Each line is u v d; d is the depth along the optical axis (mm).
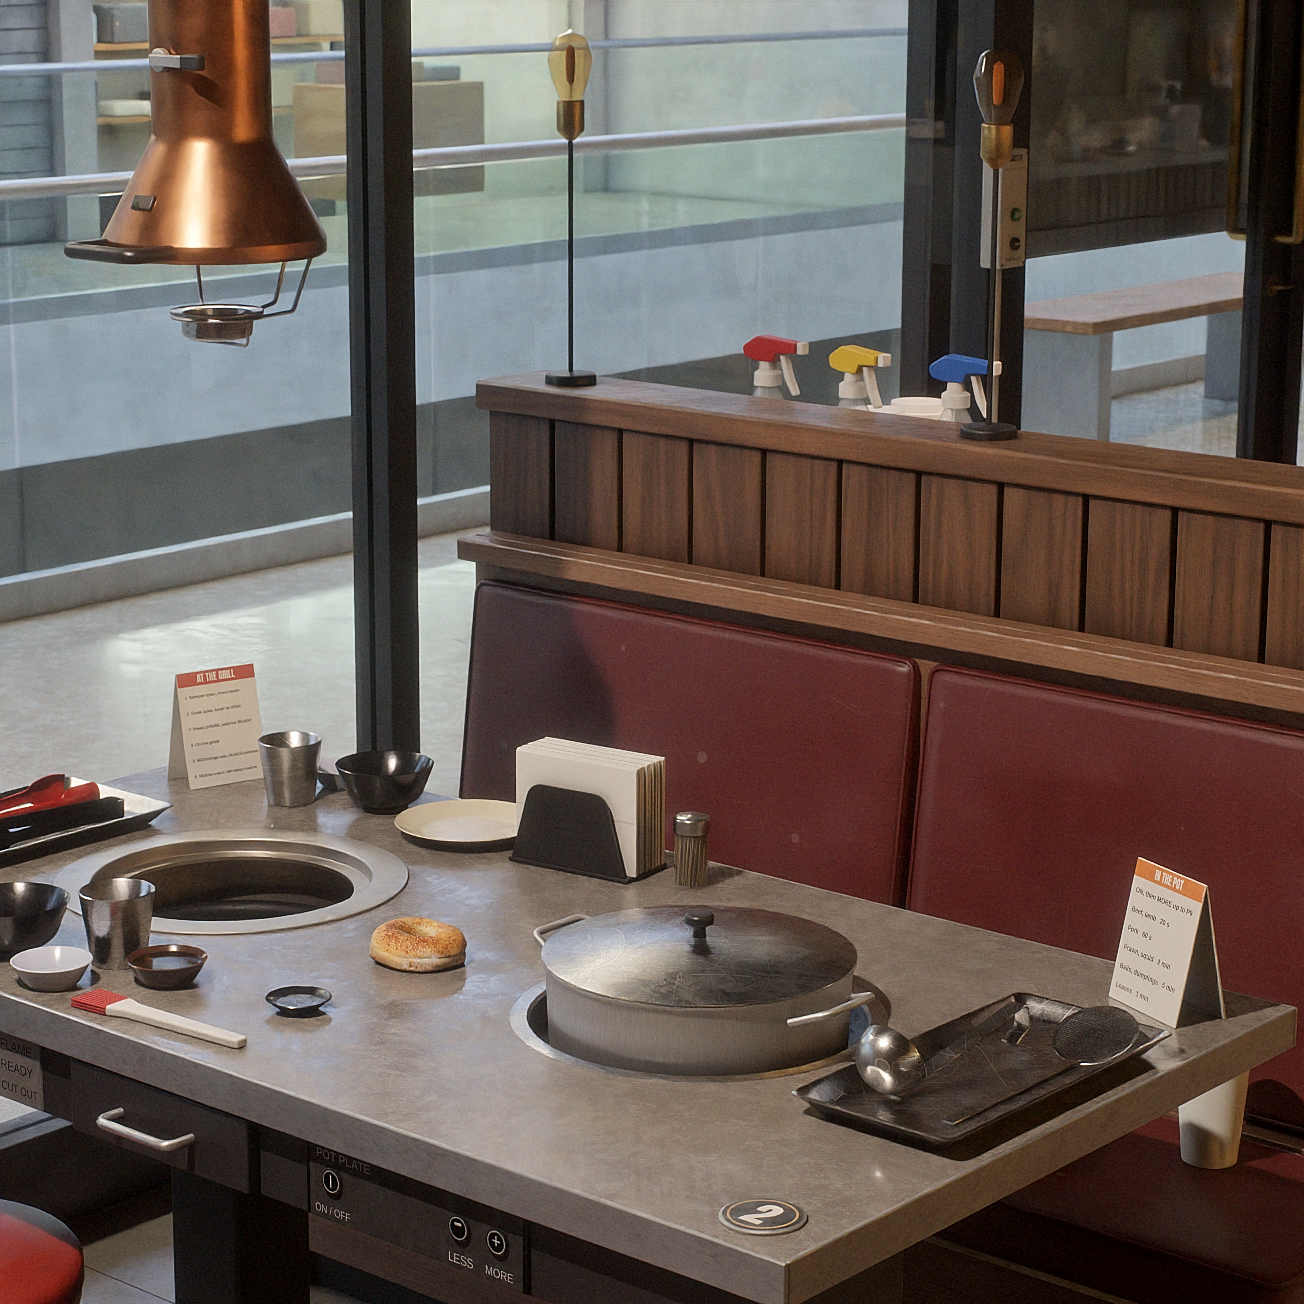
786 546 4032
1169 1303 3252
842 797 3921
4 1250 3228
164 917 3596
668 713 4091
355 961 3213
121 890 3228
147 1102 2998
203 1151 2955
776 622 3987
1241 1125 3456
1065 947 3721
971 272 5789
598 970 2977
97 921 3167
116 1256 4309
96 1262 4290
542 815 3515
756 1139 2753
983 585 3842
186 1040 2988
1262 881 3548
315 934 3297
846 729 3911
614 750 3531
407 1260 4060
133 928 3173
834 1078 2844
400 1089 2866
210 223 3218
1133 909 3099
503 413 4314
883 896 3889
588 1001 2949
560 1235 2681
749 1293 2528
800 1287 2519
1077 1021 3014
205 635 7978
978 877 3795
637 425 4145
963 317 5817
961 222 5785
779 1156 2716
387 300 4625
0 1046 3149
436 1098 2845
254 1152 2922
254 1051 2960
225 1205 3493
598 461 4216
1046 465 3740
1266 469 3654
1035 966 3206
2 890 3276
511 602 4263
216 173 3233
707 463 4094
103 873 3518
